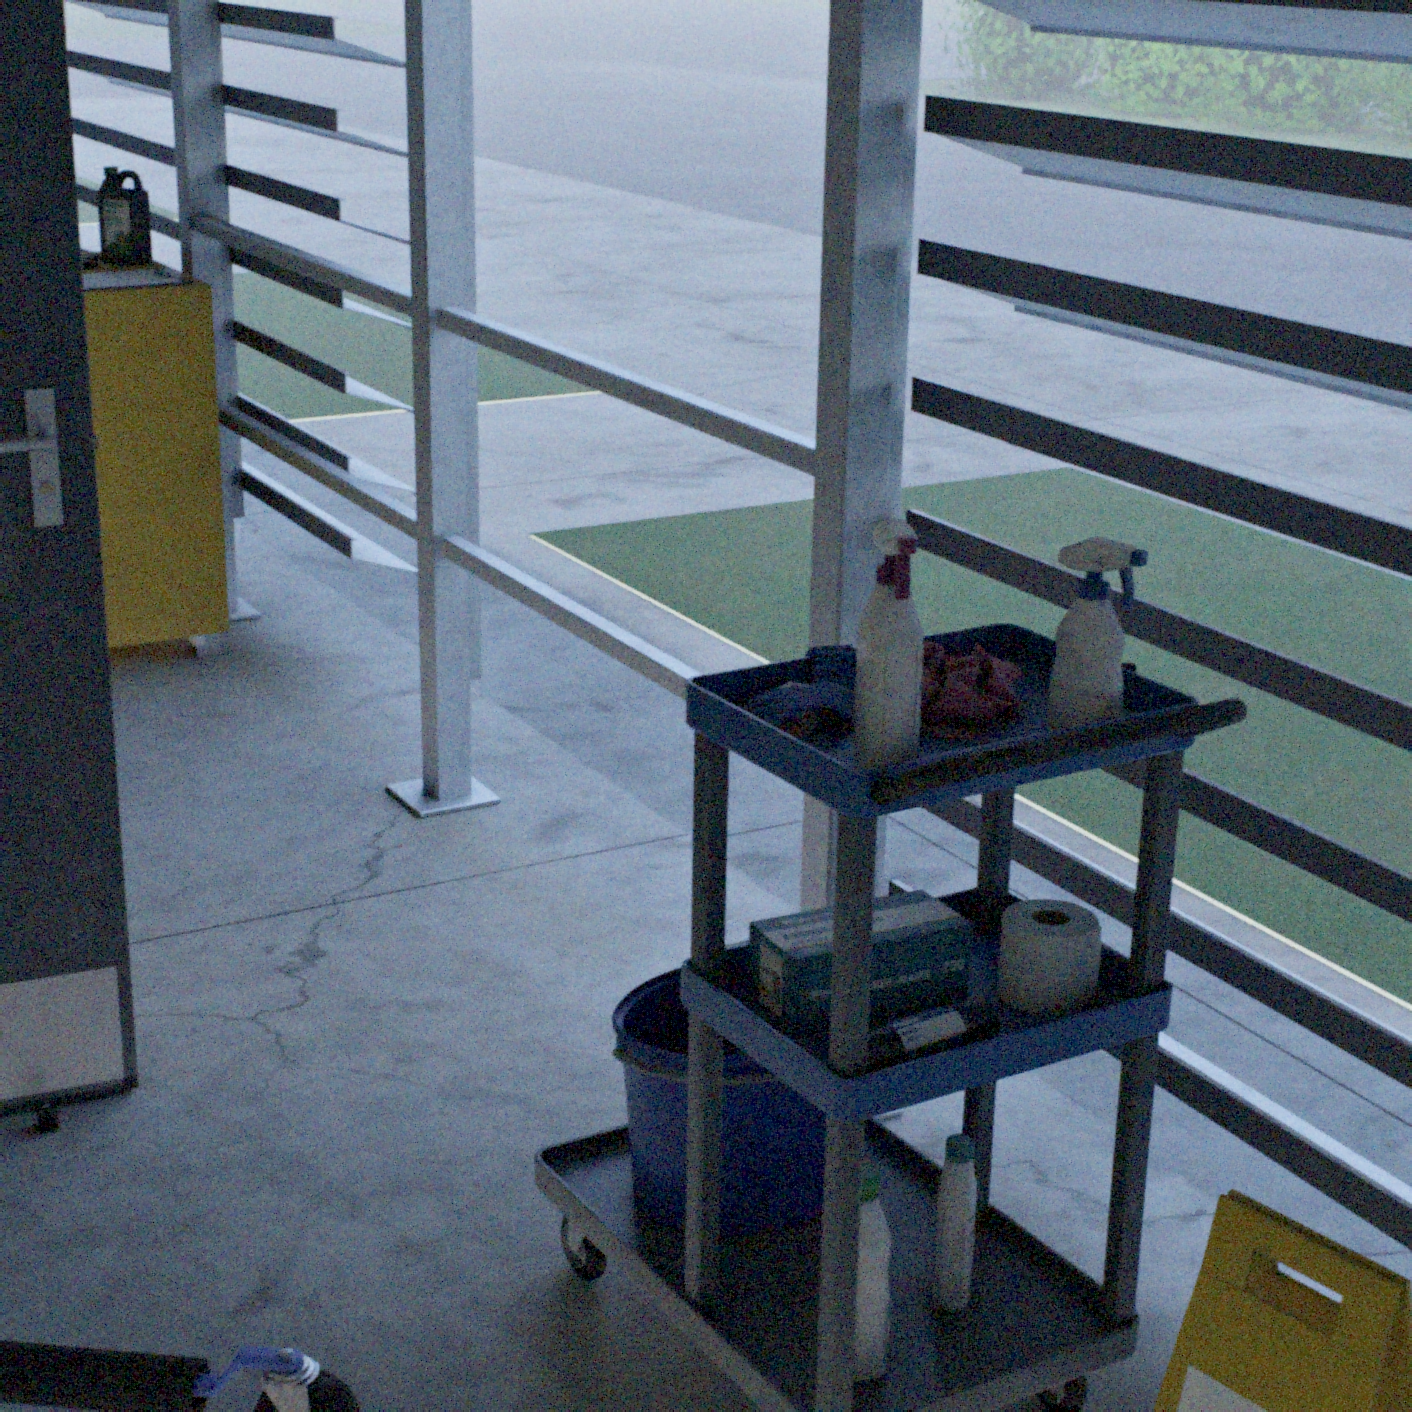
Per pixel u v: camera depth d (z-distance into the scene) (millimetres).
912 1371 2711
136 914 4241
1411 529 2487
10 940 3448
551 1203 3321
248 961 4061
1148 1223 3295
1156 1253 3222
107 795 3442
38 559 3295
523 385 8997
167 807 4741
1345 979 4107
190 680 5512
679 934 4195
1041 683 2715
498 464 7763
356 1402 2738
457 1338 3006
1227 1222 2221
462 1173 3396
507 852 4545
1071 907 2706
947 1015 2541
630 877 4438
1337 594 6405
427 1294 3100
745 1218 2971
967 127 3054
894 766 2317
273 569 6434
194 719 5251
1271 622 6142
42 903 3451
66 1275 3129
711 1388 2913
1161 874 2583
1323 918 4336
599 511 7184
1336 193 2500
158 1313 3049
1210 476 2740
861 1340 2664
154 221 6269
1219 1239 2227
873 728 2369
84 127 6734
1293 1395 2159
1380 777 5050
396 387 8921
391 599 6246
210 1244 3207
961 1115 3582
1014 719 2593
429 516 4585
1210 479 2741
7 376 3202
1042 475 7699
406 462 7770
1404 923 4320
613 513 7163
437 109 4343
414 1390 2900
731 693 2604
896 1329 2790
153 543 5519
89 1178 3367
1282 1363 2170
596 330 10225
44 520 3276
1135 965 2630
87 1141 3466
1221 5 2640
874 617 2352
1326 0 2472
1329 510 2578
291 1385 2697
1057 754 2286
